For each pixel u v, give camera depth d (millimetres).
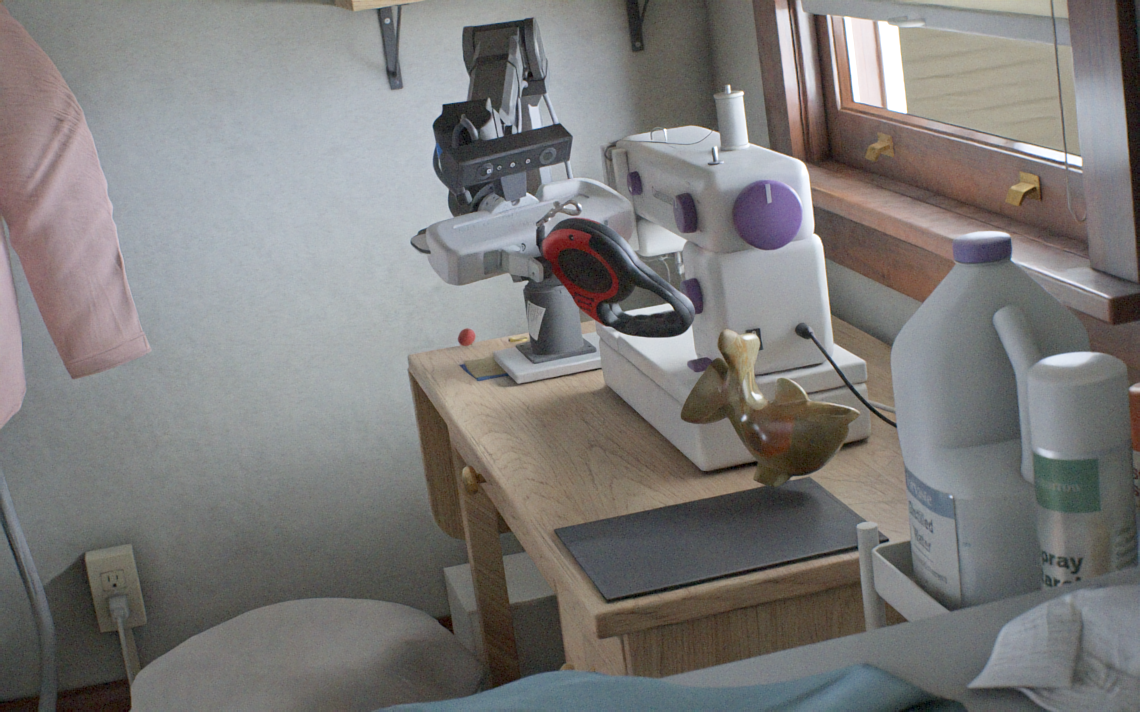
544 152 1864
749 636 1666
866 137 2439
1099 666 1007
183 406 2868
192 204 2810
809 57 2542
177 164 2794
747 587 1634
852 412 1793
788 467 1822
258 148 2814
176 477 2887
